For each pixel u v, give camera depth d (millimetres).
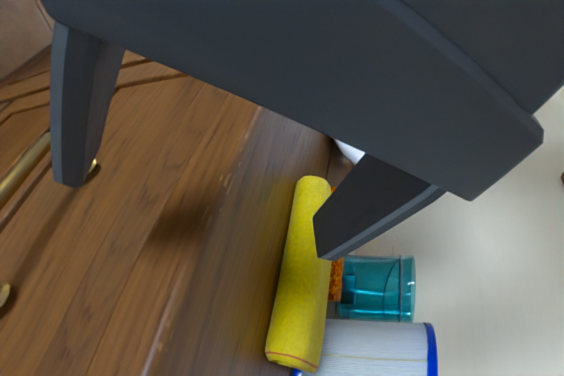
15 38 673
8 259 157
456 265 570
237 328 139
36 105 340
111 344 90
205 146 157
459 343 469
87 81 57
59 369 98
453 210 658
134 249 138
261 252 170
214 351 118
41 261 151
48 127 274
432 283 557
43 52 619
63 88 56
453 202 672
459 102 53
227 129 164
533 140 61
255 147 165
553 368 396
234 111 175
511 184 669
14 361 109
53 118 62
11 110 359
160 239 119
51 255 153
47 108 329
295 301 174
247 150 156
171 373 91
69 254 151
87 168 85
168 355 91
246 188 154
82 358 101
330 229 121
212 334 118
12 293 137
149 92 274
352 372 207
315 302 181
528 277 514
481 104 53
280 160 203
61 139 67
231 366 130
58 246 157
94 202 178
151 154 201
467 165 65
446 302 525
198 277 112
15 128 317
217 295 124
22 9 683
